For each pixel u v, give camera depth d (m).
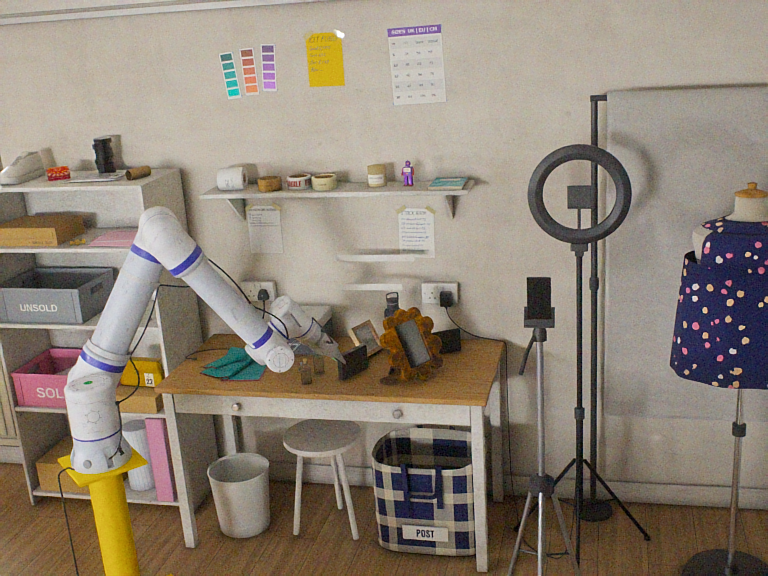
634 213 3.451
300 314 3.347
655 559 3.578
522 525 3.067
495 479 4.023
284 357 3.198
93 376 3.083
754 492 3.837
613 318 3.594
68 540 3.978
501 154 3.656
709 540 3.672
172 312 3.918
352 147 3.786
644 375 3.638
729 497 3.869
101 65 3.926
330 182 3.697
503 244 3.768
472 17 3.518
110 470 3.037
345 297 4.002
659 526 3.790
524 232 3.732
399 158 3.755
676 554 3.599
